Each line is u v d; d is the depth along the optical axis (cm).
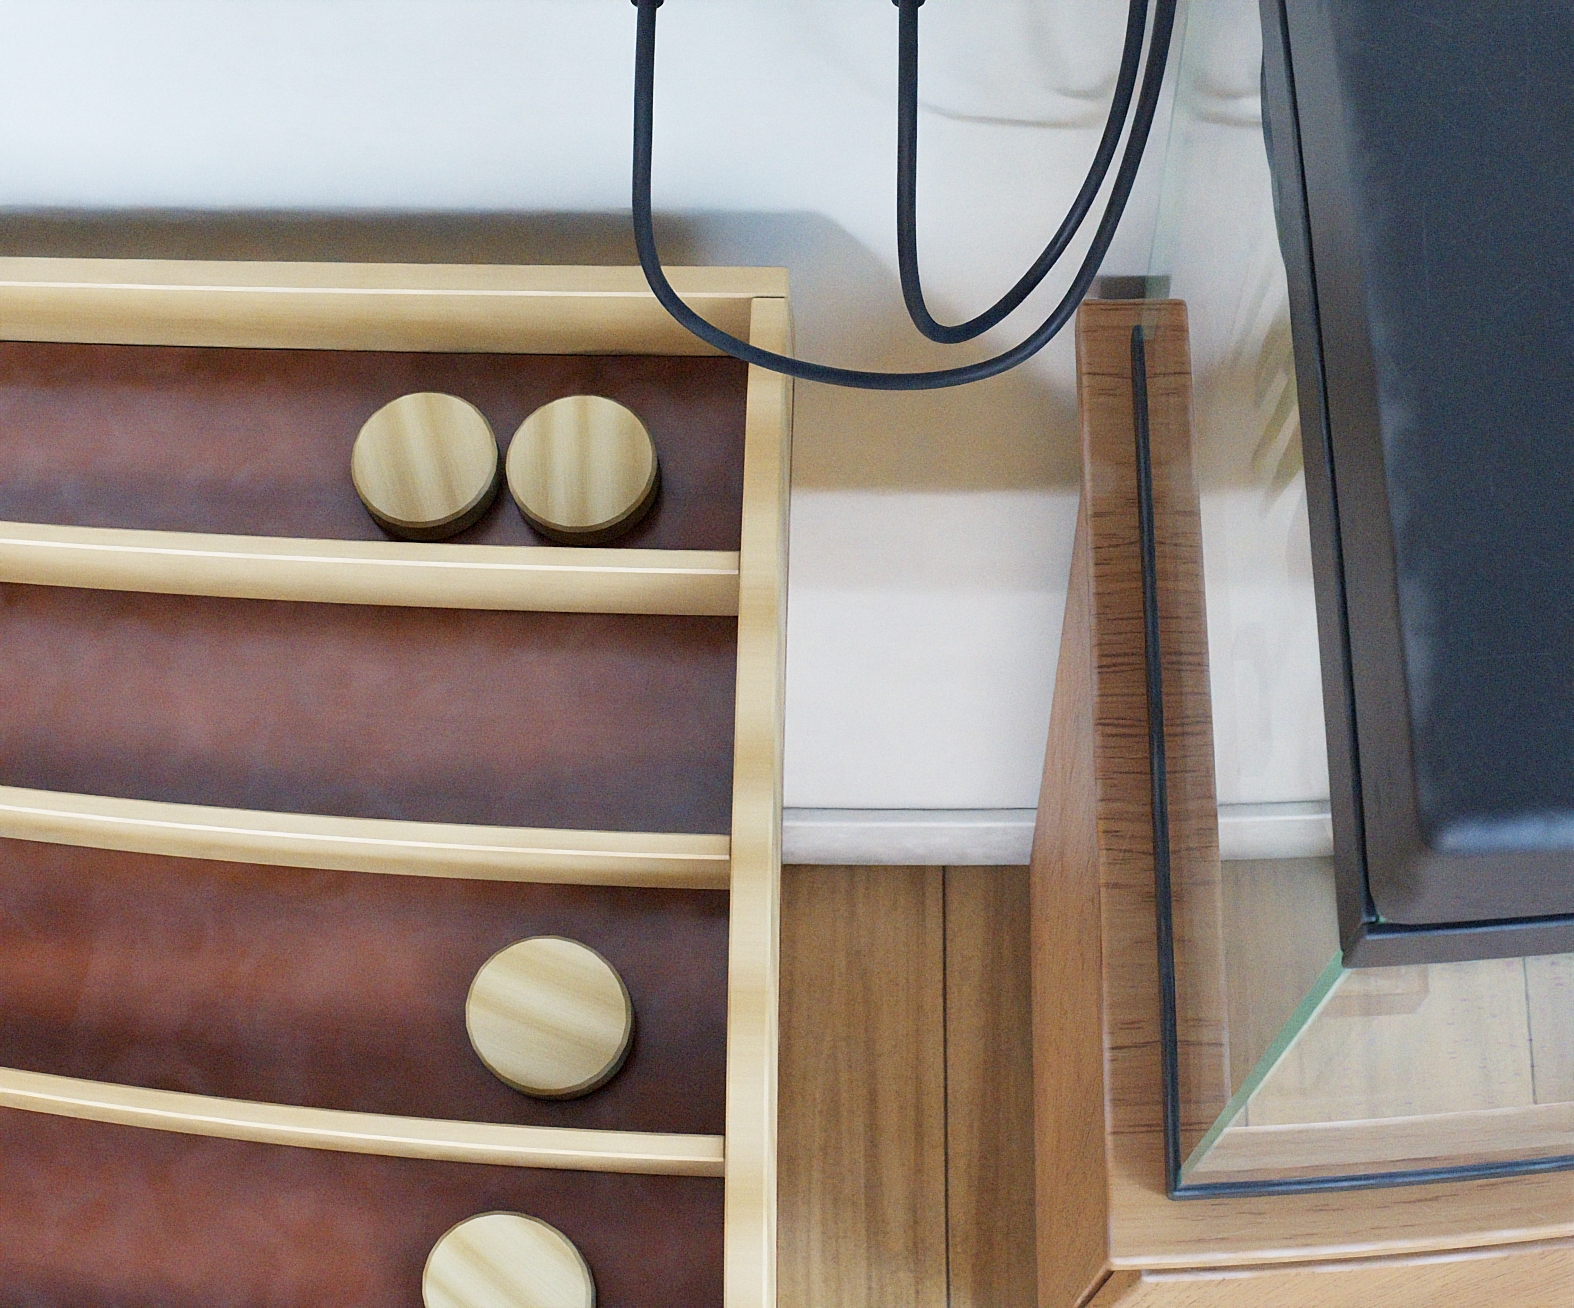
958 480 94.9
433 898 65.7
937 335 59.9
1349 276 36.7
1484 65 37.5
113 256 79.8
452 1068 62.6
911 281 56.8
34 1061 61.4
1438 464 33.2
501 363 76.8
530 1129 58.3
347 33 68.9
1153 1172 62.3
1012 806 132.4
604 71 70.8
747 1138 58.1
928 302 82.7
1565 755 30.5
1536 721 30.8
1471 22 38.0
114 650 69.9
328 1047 62.6
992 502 96.7
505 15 68.3
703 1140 58.4
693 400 76.3
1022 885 138.5
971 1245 124.6
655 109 72.5
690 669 70.6
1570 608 31.8
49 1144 59.9
